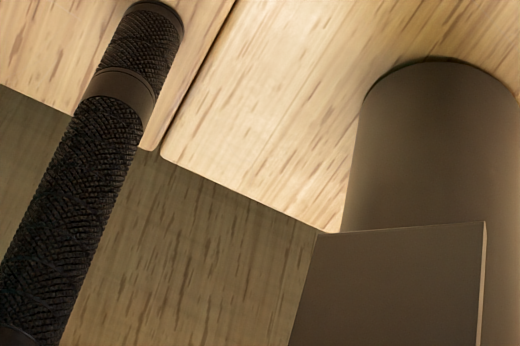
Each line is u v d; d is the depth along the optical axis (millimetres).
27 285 161
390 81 217
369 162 201
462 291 153
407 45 217
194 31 225
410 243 166
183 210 308
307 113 234
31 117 307
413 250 164
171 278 289
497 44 212
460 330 146
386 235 169
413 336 147
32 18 230
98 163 183
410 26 214
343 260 167
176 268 292
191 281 292
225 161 249
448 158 192
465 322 147
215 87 234
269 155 245
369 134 210
